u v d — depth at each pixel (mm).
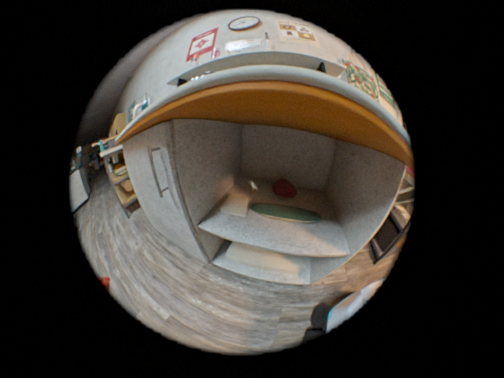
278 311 284
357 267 337
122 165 838
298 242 322
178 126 231
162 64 517
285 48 288
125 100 1007
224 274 550
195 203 369
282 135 613
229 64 428
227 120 408
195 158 331
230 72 79
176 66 532
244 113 234
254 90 86
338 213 405
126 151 381
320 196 593
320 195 603
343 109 63
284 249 303
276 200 564
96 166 2694
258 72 72
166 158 245
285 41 242
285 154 658
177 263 558
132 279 259
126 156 405
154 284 332
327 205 504
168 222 444
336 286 303
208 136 369
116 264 261
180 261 581
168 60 484
